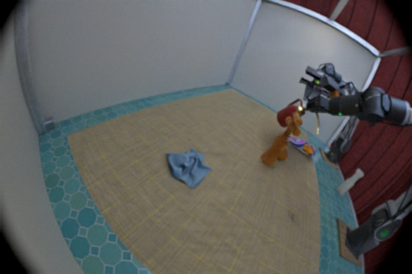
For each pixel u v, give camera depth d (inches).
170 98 24.26
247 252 7.65
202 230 8.50
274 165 16.42
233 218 9.87
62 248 3.54
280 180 15.04
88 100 13.69
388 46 14.19
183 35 20.31
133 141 13.39
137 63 16.95
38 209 3.53
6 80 2.88
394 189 19.43
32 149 5.99
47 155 7.90
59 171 7.61
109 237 6.07
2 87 2.46
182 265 6.17
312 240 8.79
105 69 13.59
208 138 17.84
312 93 17.26
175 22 17.42
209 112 24.12
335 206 13.21
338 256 6.96
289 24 29.15
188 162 12.32
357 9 16.61
